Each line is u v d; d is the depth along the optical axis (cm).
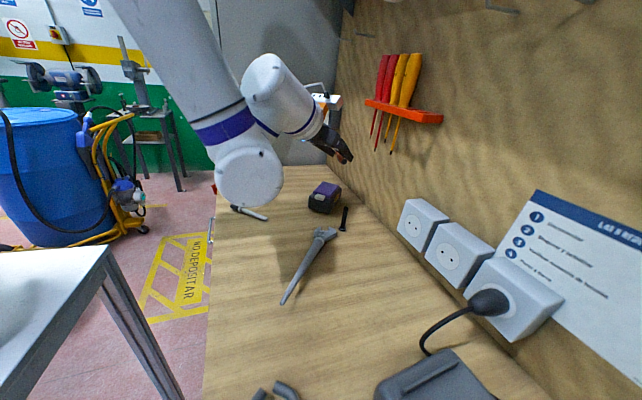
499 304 31.4
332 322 39.2
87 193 152.4
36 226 142.6
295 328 37.8
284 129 49.1
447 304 44.3
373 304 42.9
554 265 30.4
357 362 34.1
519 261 34.2
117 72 227.7
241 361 33.0
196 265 163.1
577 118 27.1
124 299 53.8
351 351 35.4
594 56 25.4
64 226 148.6
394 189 60.3
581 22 26.1
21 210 136.0
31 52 203.7
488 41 35.5
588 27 25.6
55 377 101.7
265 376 31.6
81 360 108.0
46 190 135.8
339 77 84.0
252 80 41.7
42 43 203.0
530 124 31.5
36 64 195.5
